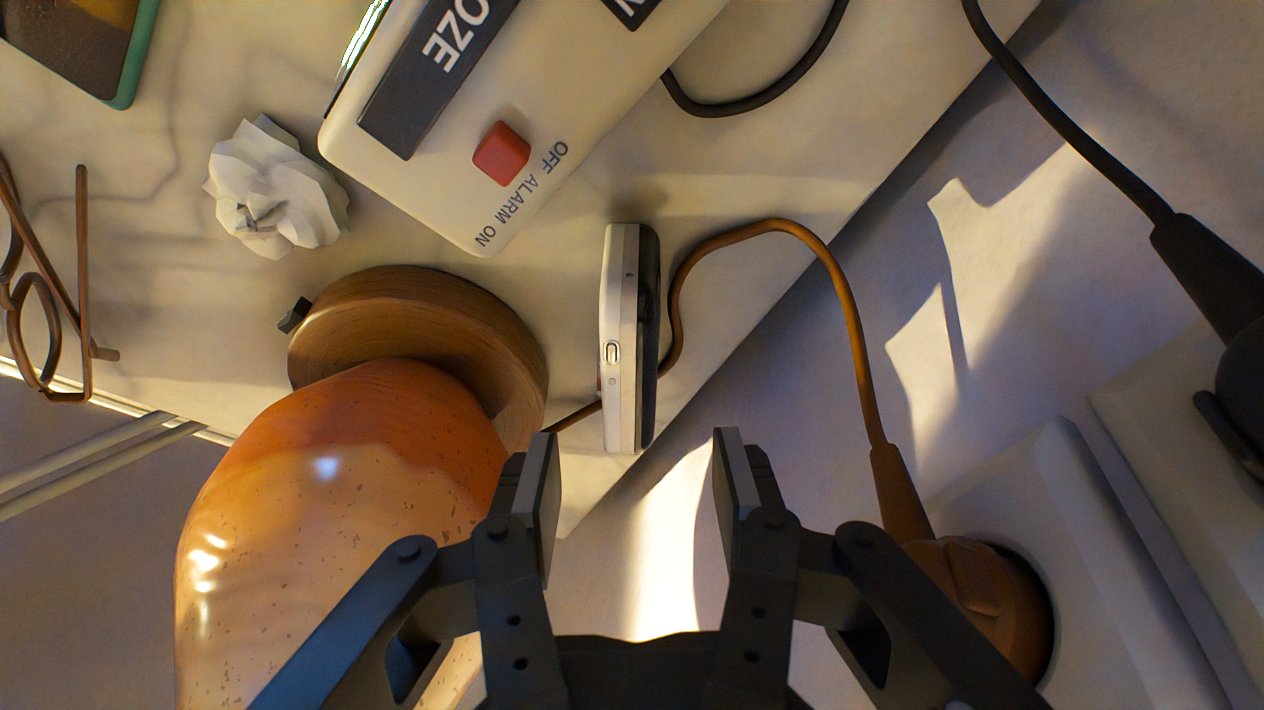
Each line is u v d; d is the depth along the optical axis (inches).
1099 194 7.43
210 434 44.75
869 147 9.25
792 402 11.75
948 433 8.26
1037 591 6.04
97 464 33.29
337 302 10.32
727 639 3.93
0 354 12.67
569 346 12.16
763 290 11.13
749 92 8.74
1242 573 4.59
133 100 8.81
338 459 7.95
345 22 8.19
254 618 7.07
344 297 10.34
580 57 6.02
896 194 11.08
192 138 9.34
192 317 11.84
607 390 9.54
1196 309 6.03
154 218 10.33
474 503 8.69
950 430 8.24
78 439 40.44
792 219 10.12
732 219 10.15
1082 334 7.03
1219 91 6.51
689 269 10.45
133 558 38.19
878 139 9.16
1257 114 6.08
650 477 16.31
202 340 12.26
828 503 9.89
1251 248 5.76
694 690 3.87
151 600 37.41
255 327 11.99
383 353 10.82
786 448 11.42
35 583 34.90
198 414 13.84
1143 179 6.99
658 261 9.42
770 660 3.78
